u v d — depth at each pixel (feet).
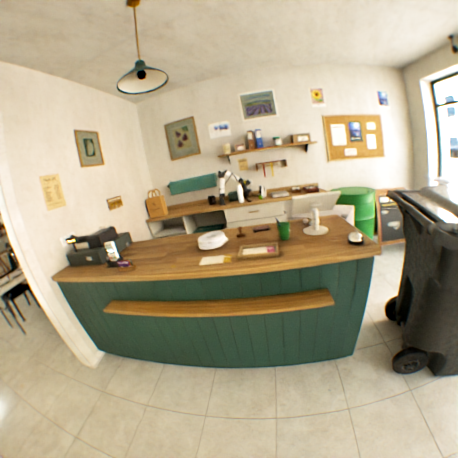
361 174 8.065
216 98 7.812
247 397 3.378
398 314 3.545
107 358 4.726
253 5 3.065
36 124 3.347
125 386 3.813
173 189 9.004
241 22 3.784
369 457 1.523
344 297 2.972
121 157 7.237
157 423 2.897
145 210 8.812
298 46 5.207
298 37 4.606
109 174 6.501
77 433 2.344
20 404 2.570
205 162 8.926
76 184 4.950
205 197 9.515
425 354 2.306
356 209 6.447
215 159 8.822
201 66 6.195
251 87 7.449
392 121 6.854
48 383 3.512
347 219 4.579
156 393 3.649
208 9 3.085
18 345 4.837
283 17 3.567
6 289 5.101
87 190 5.406
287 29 4.169
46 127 3.688
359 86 6.602
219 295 3.251
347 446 1.858
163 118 8.385
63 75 3.749
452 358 1.897
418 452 1.203
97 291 3.726
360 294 2.916
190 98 7.924
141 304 3.446
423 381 2.270
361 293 2.907
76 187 4.950
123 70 4.971
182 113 8.218
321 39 4.608
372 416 2.184
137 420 2.931
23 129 2.985
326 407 2.728
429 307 2.141
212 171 9.035
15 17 1.222
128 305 3.458
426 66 4.194
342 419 2.377
